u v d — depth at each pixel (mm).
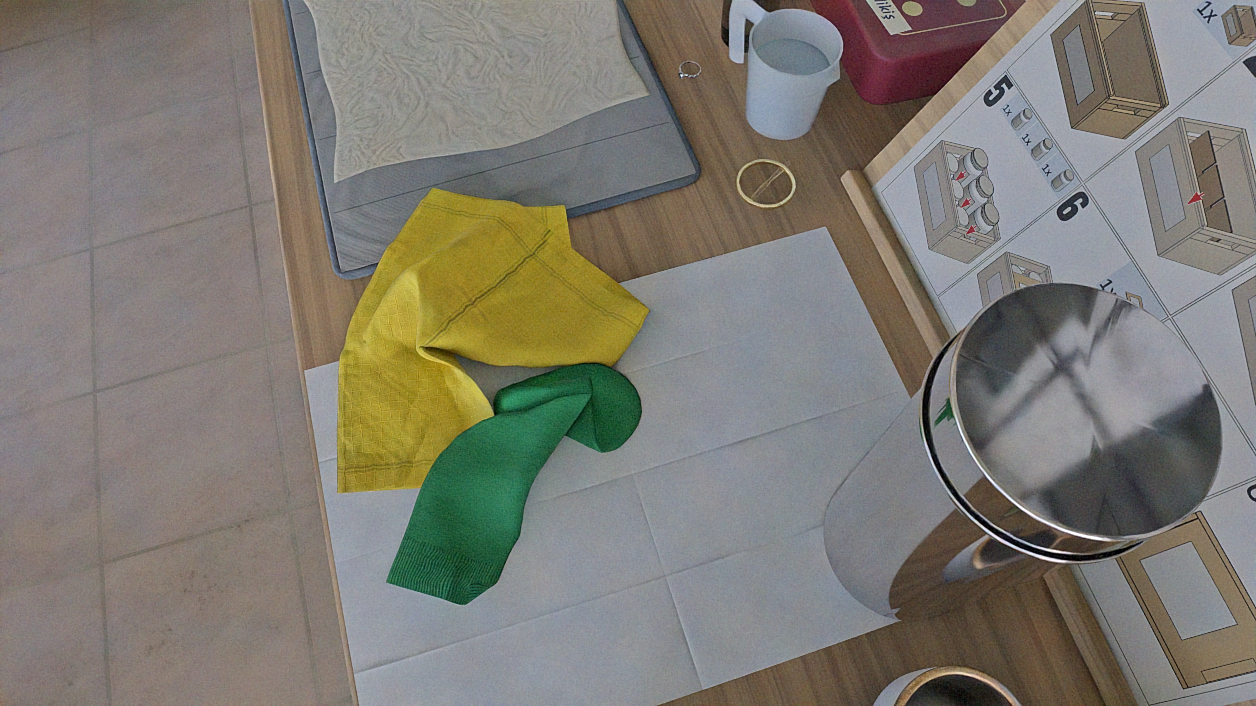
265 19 754
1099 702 498
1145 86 468
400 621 522
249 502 1371
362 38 730
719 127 693
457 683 506
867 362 598
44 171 1677
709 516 550
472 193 656
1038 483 301
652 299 621
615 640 516
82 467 1398
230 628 1283
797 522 548
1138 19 469
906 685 443
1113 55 483
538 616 523
